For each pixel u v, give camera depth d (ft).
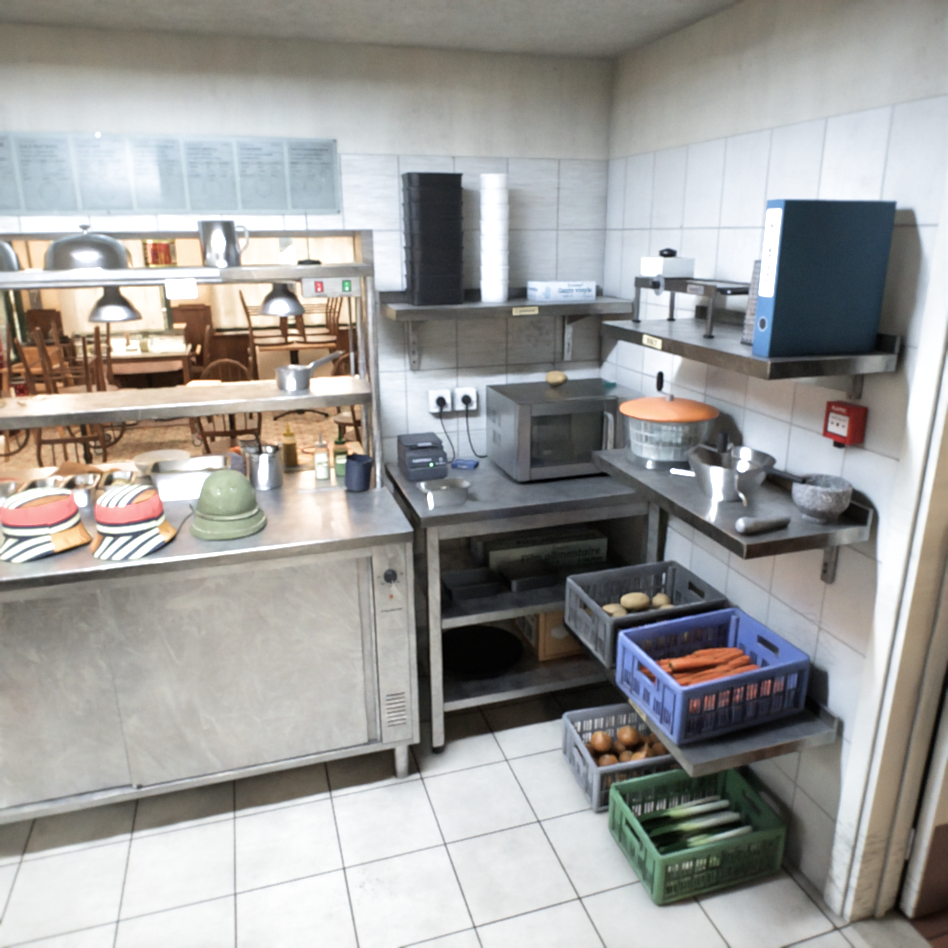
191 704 7.170
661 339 6.290
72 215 7.699
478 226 8.982
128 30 7.384
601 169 9.232
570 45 8.155
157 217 7.938
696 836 7.148
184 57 7.596
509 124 8.750
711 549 7.915
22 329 24.108
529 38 7.855
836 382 5.698
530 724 9.131
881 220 5.128
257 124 7.970
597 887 6.828
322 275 7.607
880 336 5.418
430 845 7.318
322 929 6.424
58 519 6.740
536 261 9.320
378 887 6.843
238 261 7.688
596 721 9.178
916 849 6.300
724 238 7.197
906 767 6.016
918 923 6.419
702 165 7.414
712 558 7.913
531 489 8.414
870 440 5.726
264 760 7.578
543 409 8.326
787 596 6.821
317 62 7.970
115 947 6.252
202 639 7.017
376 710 7.803
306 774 8.298
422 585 8.954
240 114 7.895
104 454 14.506
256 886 6.855
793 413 6.517
